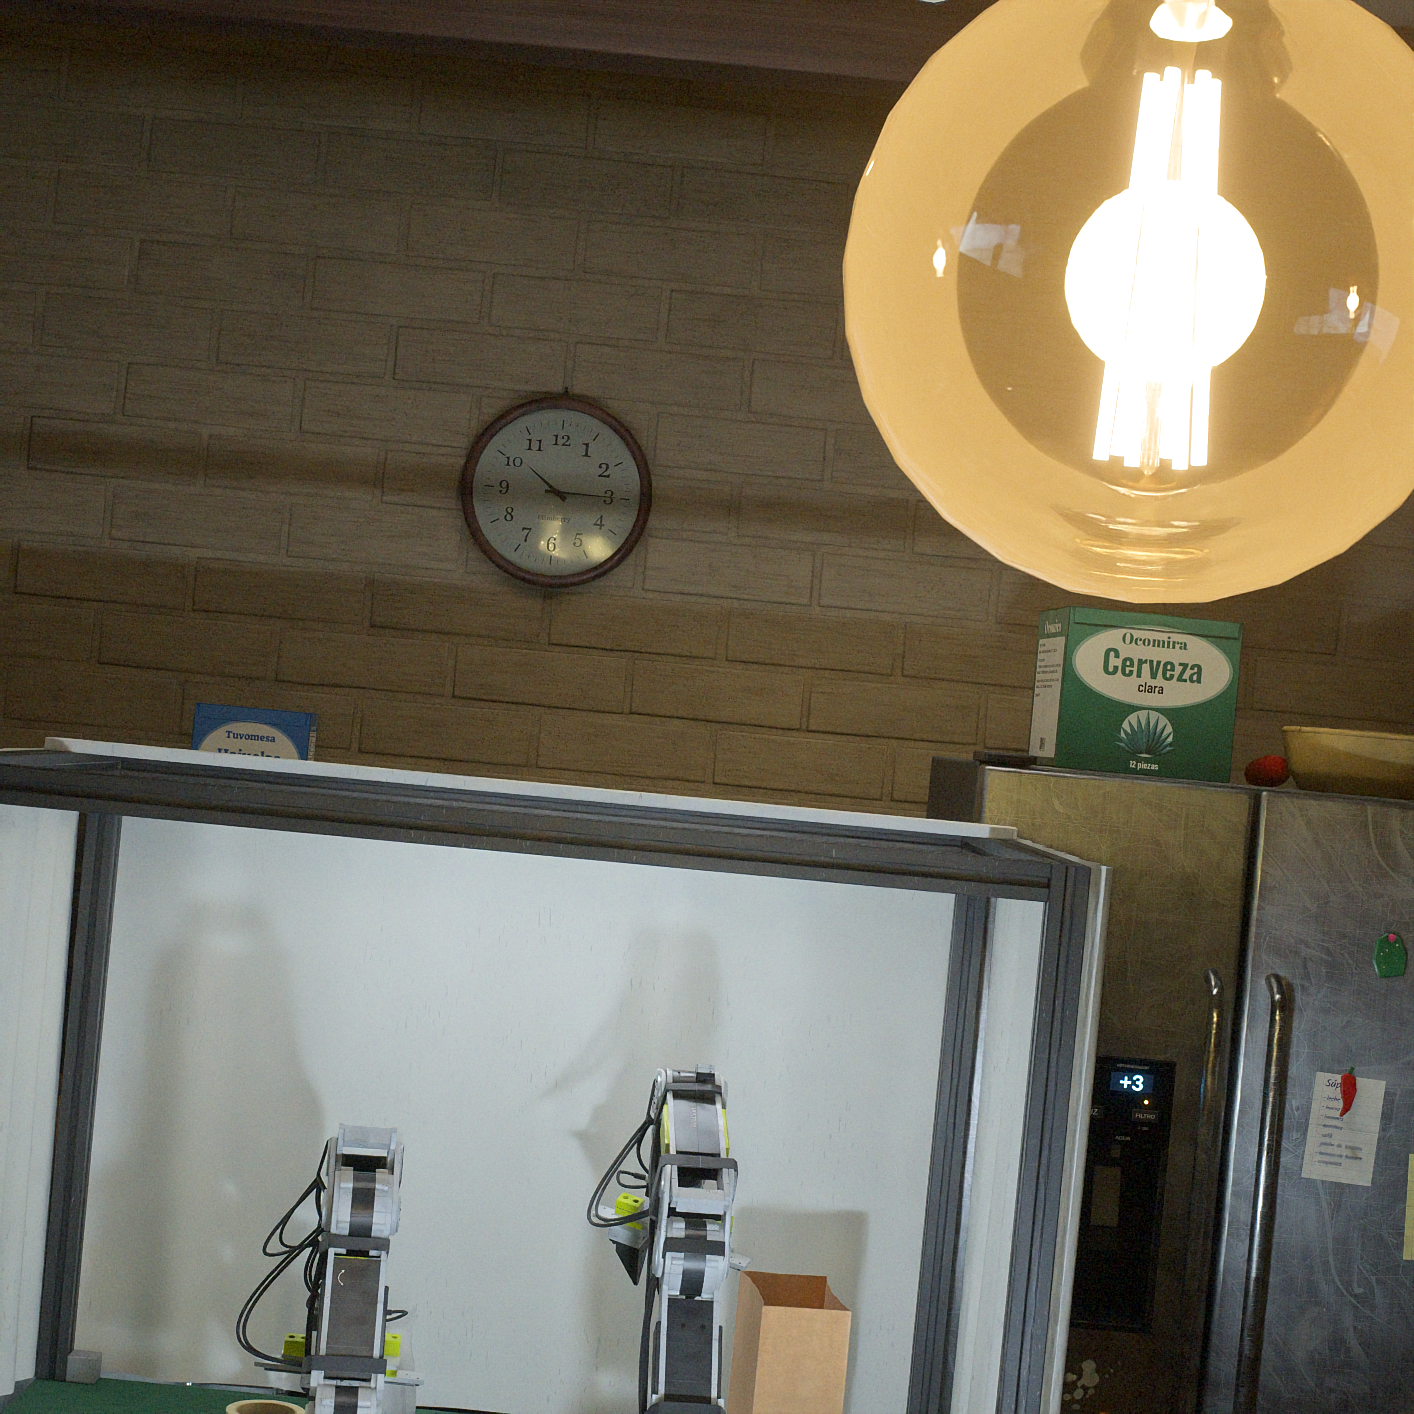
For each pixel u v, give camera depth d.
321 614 4.166
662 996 3.404
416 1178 3.401
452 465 4.173
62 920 3.344
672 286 4.188
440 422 4.174
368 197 4.178
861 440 4.189
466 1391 3.406
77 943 3.351
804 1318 2.900
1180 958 3.476
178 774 3.357
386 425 4.171
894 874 2.504
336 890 3.407
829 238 4.194
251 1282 3.419
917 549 4.188
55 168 4.167
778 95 4.193
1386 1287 3.477
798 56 3.585
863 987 3.417
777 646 4.182
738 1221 3.413
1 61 4.165
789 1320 2.897
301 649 4.164
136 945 3.419
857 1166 3.411
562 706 4.172
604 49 3.580
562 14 3.579
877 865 2.513
